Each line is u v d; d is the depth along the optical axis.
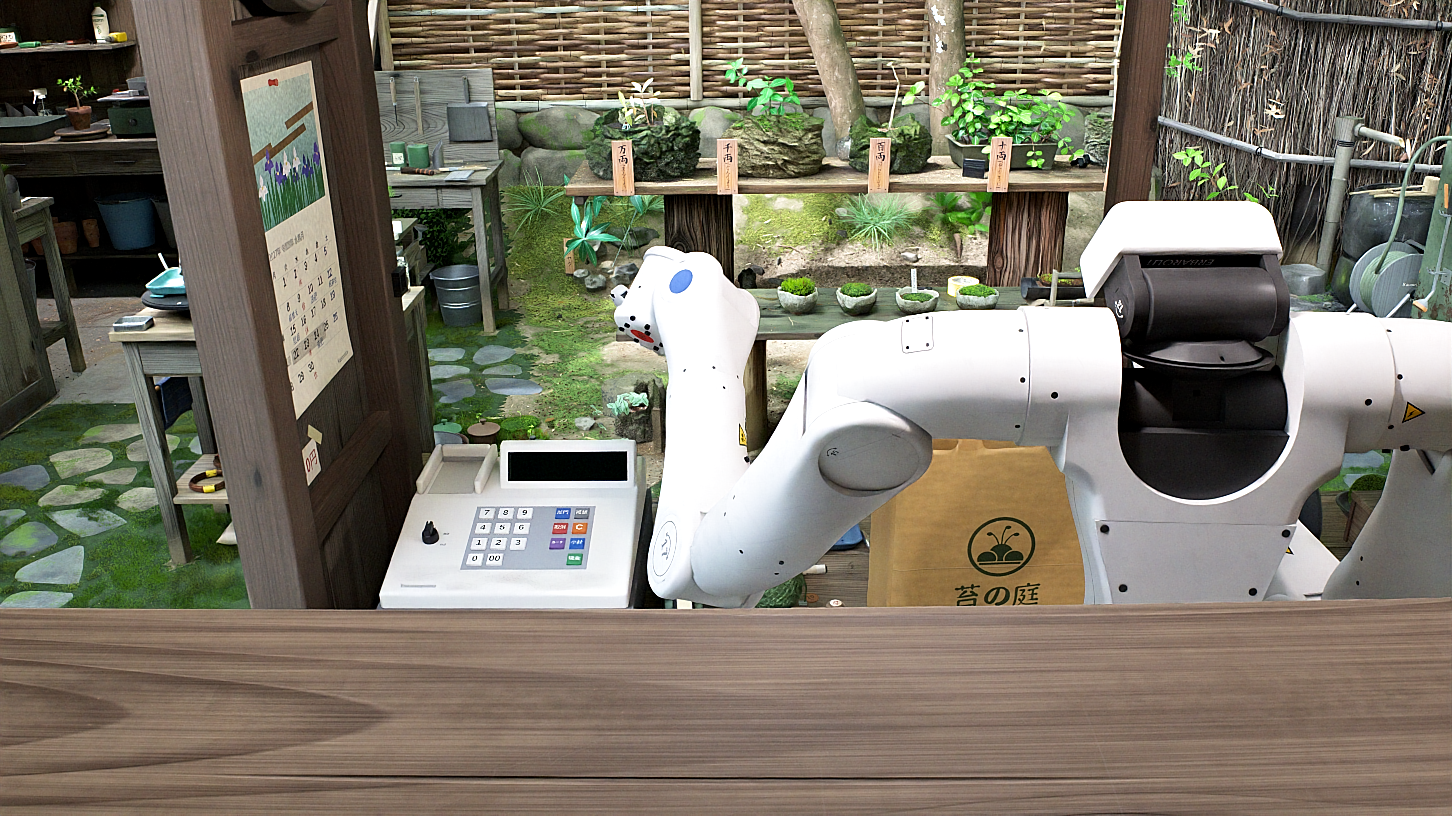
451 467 1.661
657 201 6.022
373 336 1.699
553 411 4.352
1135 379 0.806
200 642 0.187
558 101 6.213
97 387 4.654
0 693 0.174
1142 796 0.151
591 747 0.162
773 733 0.164
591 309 5.501
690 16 6.020
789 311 3.867
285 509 1.292
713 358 1.134
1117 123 1.615
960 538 1.363
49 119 5.754
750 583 0.945
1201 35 5.912
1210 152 6.080
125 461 3.988
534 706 0.171
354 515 1.671
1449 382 0.756
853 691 0.173
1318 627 0.186
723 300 1.161
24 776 0.156
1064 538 1.368
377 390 1.732
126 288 5.969
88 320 5.478
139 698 0.173
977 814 0.149
